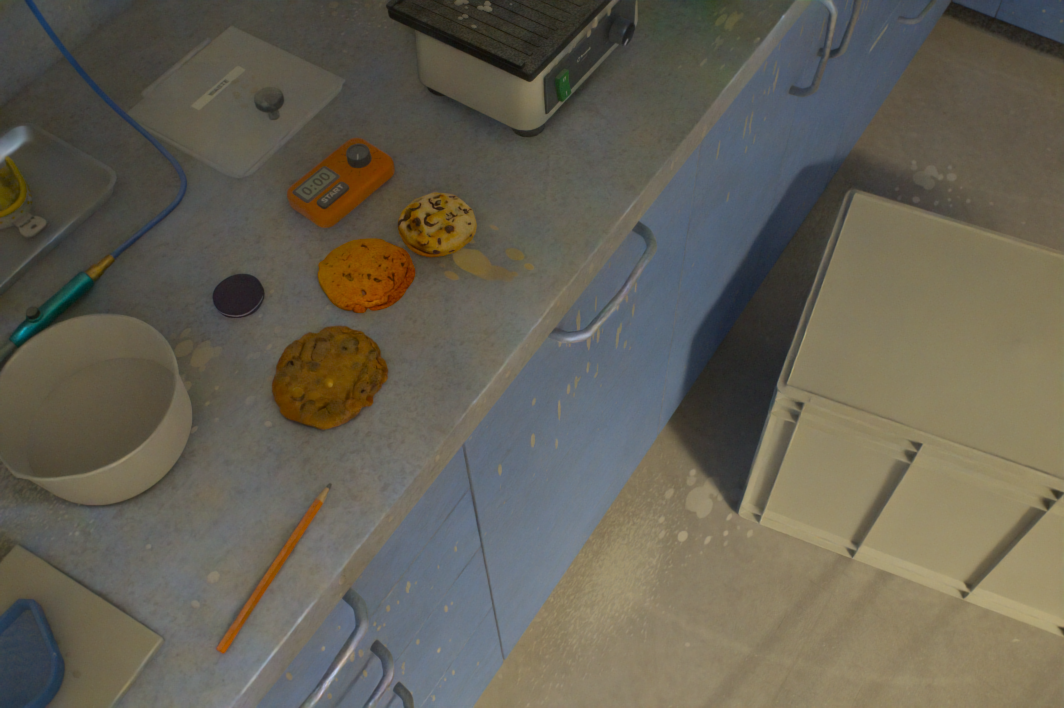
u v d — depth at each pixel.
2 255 0.948
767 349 1.942
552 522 1.380
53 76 1.081
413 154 1.006
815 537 1.725
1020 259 1.516
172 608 0.764
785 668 1.620
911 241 1.538
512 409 1.021
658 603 1.682
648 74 1.059
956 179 2.160
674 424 1.860
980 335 1.445
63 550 0.790
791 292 2.011
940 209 2.116
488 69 0.959
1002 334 1.445
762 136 1.376
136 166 1.007
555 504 1.348
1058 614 1.599
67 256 0.948
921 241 1.538
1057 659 1.615
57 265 0.942
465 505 1.035
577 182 0.981
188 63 1.077
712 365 1.926
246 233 0.957
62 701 0.720
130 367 0.872
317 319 0.902
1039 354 1.426
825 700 1.591
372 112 1.038
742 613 1.670
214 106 1.041
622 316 1.202
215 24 1.118
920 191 2.144
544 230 0.950
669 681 1.614
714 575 1.706
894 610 1.665
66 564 0.784
